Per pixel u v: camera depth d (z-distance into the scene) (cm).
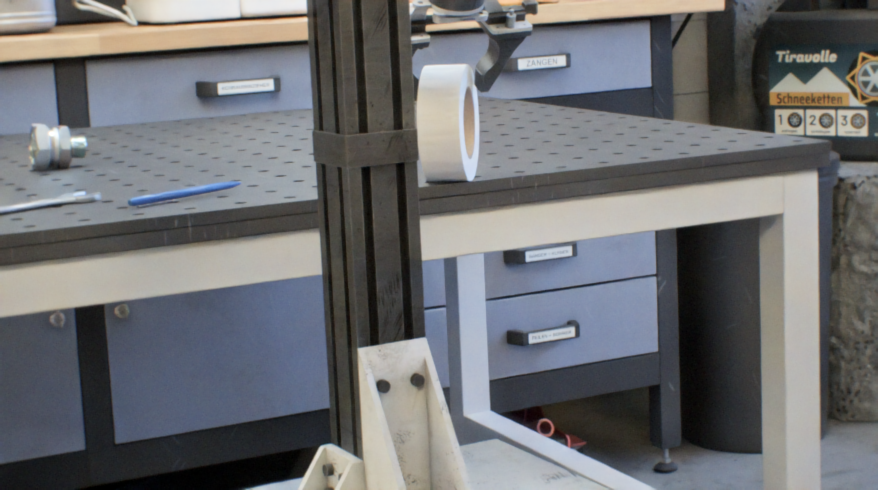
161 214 161.1
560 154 191.7
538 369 297.4
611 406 359.0
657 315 307.4
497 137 211.0
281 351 275.7
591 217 181.6
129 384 265.2
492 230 176.7
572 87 293.2
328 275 139.2
